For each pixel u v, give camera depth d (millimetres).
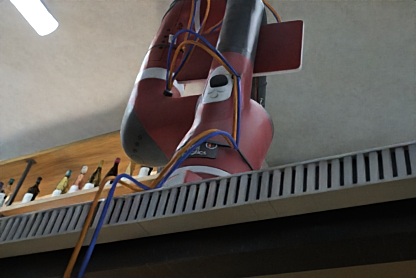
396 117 2987
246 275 563
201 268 565
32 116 3381
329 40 2659
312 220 521
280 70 974
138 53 2881
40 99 3253
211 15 1234
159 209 567
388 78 2789
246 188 537
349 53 2702
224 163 735
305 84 2893
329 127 3114
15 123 3455
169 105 970
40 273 638
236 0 1075
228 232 557
